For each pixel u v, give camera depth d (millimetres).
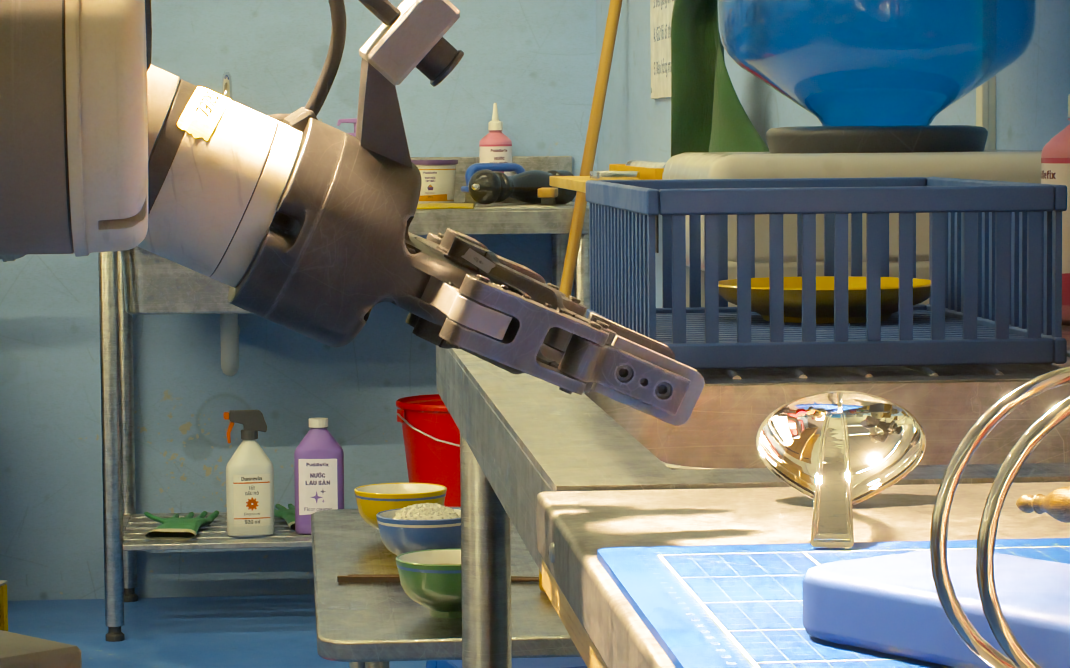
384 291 1021
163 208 1013
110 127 747
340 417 6173
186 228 1017
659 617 848
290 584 6189
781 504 1126
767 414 1671
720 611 857
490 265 1039
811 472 1142
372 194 1022
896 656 781
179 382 6139
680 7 3962
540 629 2857
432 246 1070
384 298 1022
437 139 6149
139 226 772
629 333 1099
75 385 6121
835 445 1011
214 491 6161
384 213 1021
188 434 6148
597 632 940
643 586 906
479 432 1684
